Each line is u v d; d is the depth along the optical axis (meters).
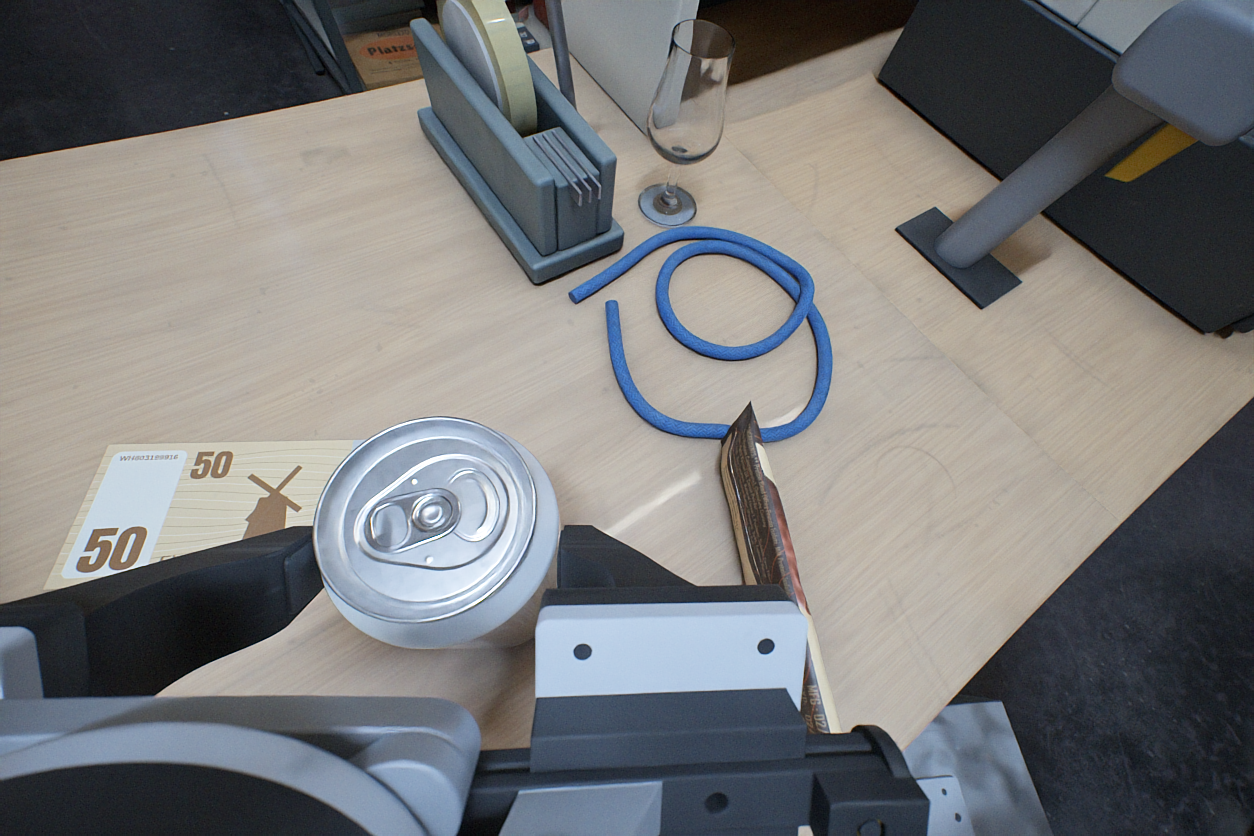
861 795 0.068
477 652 0.261
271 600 0.121
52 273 0.321
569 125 0.321
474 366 0.332
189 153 0.375
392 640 0.126
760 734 0.071
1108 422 0.382
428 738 0.054
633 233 0.401
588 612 0.076
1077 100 0.422
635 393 0.328
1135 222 0.429
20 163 0.352
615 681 0.077
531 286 0.366
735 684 0.079
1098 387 0.396
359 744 0.055
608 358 0.348
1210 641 1.303
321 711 0.056
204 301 0.326
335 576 0.120
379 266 0.356
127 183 0.357
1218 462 1.548
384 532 0.128
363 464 0.134
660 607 0.078
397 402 0.314
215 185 0.366
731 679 0.079
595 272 0.379
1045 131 0.446
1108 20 0.394
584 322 0.359
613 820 0.063
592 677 0.076
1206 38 0.263
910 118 0.519
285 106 1.673
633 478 0.314
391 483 0.133
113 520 0.266
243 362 0.312
